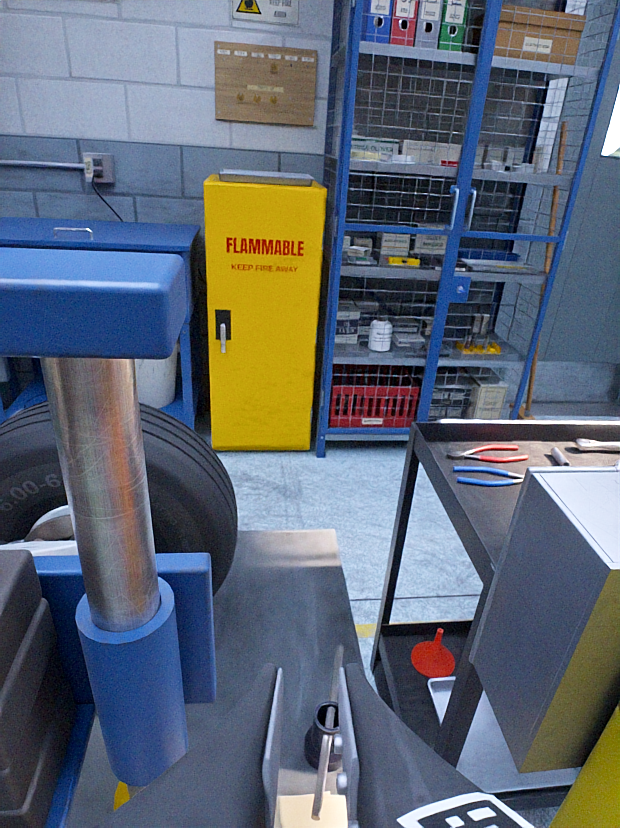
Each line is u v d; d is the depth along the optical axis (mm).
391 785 69
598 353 2949
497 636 215
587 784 188
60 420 227
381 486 2230
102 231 1969
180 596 341
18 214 2186
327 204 2291
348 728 85
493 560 733
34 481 734
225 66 2010
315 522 1991
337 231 1921
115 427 232
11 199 2156
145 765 337
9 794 273
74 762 343
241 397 2207
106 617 282
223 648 944
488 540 770
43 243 1762
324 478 2253
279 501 2090
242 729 82
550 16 1669
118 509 251
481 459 962
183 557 341
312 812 652
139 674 296
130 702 305
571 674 169
